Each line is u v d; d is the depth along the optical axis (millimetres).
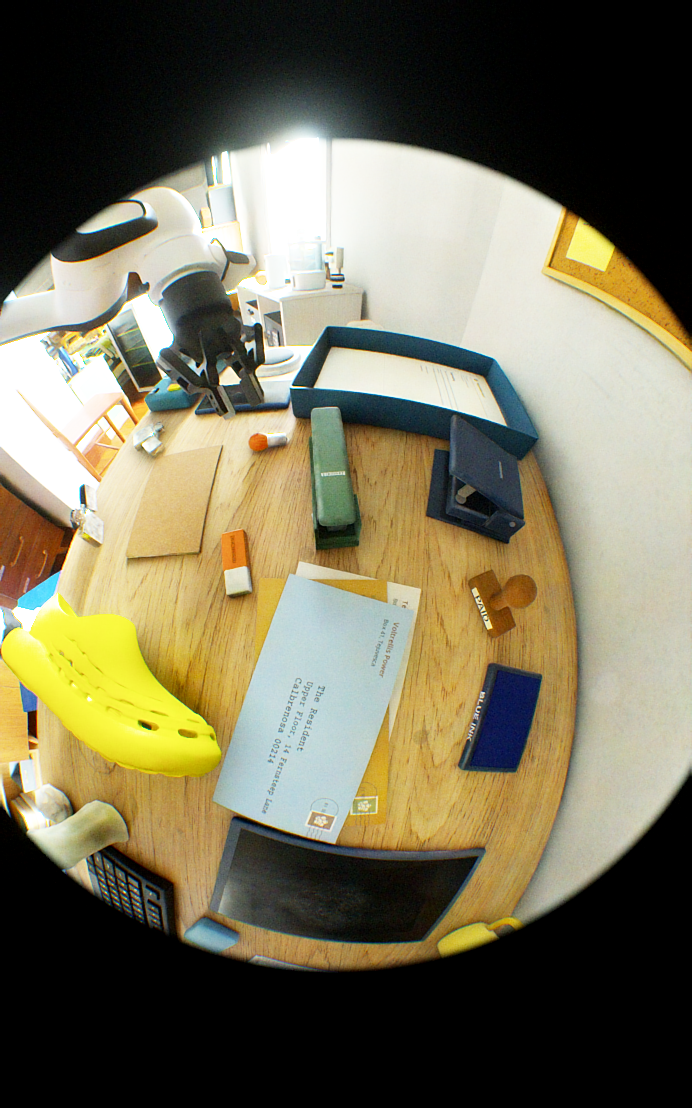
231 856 112
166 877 87
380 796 148
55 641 121
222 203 542
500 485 210
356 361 359
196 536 237
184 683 187
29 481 503
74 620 141
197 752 102
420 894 91
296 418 310
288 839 127
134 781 139
